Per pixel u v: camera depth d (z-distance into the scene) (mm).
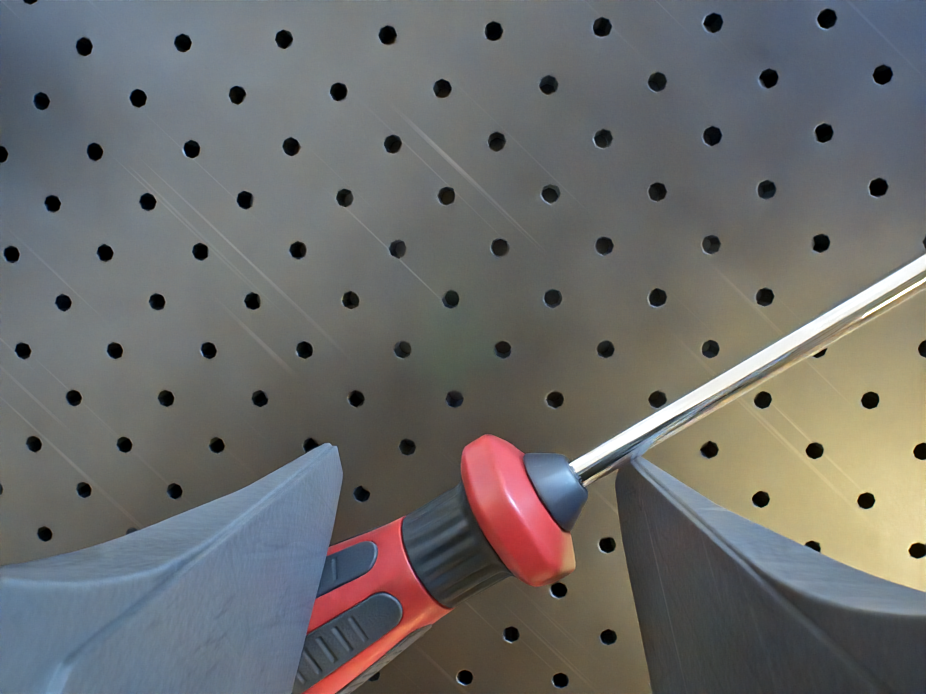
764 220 231
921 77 222
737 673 84
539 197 236
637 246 236
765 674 76
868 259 230
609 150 232
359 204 241
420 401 248
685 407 128
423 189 239
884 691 56
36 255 252
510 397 246
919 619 52
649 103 229
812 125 226
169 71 240
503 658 259
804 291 233
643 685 256
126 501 262
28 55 243
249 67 238
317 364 249
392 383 248
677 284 236
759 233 232
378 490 254
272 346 250
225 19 236
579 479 132
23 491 265
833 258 231
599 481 247
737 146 229
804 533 244
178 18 237
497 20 230
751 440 241
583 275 238
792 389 238
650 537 120
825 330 123
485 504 123
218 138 242
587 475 131
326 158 240
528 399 245
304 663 131
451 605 134
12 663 51
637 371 241
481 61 232
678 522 105
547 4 228
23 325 256
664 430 129
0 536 268
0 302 256
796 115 226
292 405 252
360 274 244
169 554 78
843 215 229
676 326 238
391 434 251
